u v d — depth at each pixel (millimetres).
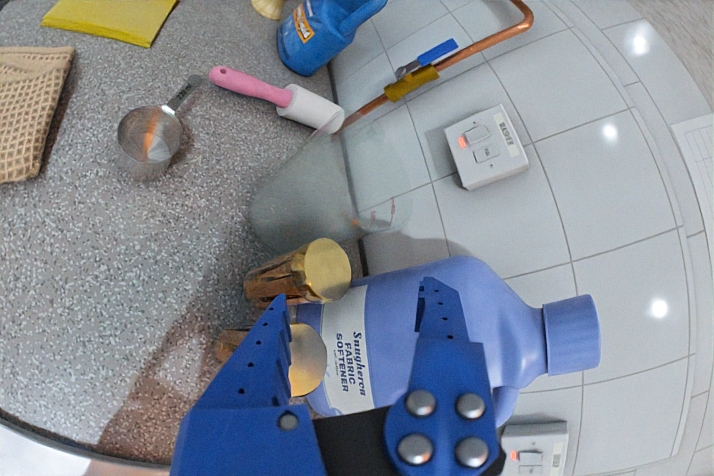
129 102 177
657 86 120
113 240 156
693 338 91
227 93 281
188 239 213
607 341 175
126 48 168
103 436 97
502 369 142
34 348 78
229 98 282
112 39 151
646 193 152
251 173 288
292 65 381
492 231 283
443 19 321
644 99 139
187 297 199
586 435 162
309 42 341
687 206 114
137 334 154
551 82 222
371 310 213
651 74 122
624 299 167
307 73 407
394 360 187
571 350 116
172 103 182
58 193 117
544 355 130
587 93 191
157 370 157
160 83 207
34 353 77
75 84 124
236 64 301
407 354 180
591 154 198
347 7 318
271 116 334
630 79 148
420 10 351
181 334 185
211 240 232
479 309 157
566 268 220
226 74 244
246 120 298
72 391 93
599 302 189
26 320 78
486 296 160
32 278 90
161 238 192
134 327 154
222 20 291
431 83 342
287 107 326
